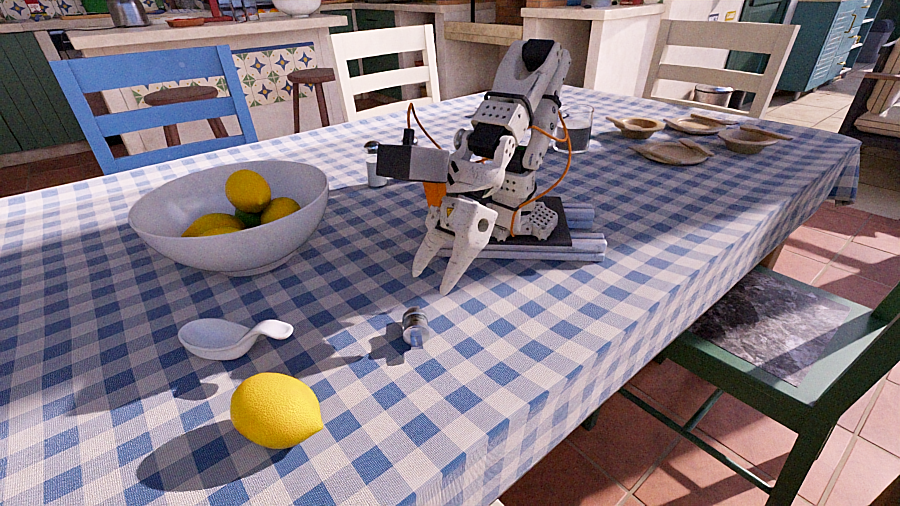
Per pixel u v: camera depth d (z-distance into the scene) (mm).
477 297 534
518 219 531
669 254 599
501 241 576
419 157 397
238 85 1250
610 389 543
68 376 444
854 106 2366
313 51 2742
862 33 4726
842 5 3714
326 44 2785
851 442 1167
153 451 369
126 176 901
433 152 404
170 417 398
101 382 436
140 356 465
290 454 363
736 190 771
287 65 2680
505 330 483
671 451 1160
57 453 370
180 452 368
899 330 598
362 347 467
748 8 3320
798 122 3593
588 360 428
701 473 1106
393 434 375
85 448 373
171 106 1190
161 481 346
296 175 680
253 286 568
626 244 629
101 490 342
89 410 407
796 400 746
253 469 353
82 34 1997
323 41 2766
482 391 409
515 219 532
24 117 3150
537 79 459
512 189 510
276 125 2798
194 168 944
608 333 462
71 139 3364
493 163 438
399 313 513
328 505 323
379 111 1547
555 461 1145
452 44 3499
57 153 3383
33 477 352
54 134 3290
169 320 515
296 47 2670
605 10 2333
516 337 473
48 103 3199
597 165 892
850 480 1080
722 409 1265
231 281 579
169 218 608
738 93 3261
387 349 463
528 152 488
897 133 2331
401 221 710
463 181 441
